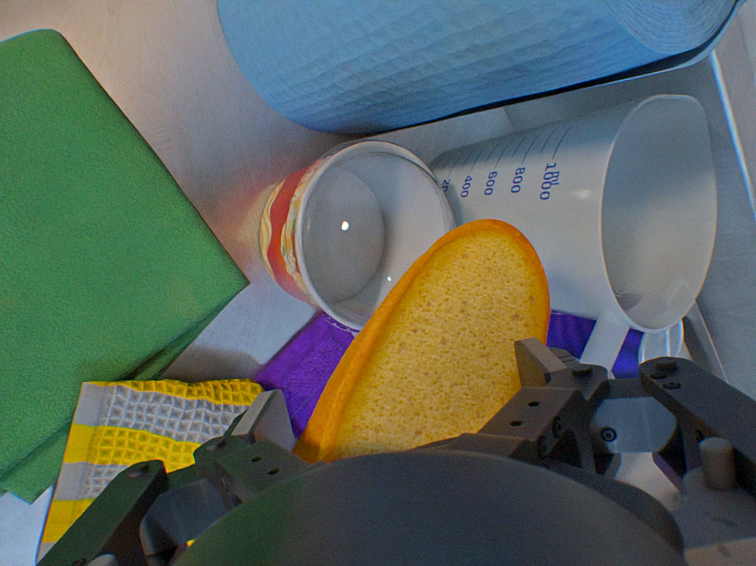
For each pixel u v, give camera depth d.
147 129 0.263
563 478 0.058
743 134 0.314
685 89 0.311
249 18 0.252
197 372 0.286
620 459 0.134
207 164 0.281
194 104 0.275
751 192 0.330
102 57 0.249
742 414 0.099
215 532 0.056
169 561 0.127
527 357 0.161
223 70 0.283
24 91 0.223
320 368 0.325
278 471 0.107
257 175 0.298
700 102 0.310
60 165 0.234
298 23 0.224
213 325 0.289
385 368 0.168
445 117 0.284
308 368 0.320
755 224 0.343
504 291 0.188
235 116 0.288
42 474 0.240
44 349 0.235
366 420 0.162
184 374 0.282
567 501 0.052
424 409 0.169
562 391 0.114
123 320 0.253
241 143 0.291
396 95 0.233
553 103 0.376
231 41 0.278
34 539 0.246
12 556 0.241
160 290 0.262
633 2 0.157
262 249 0.299
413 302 0.176
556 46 0.167
